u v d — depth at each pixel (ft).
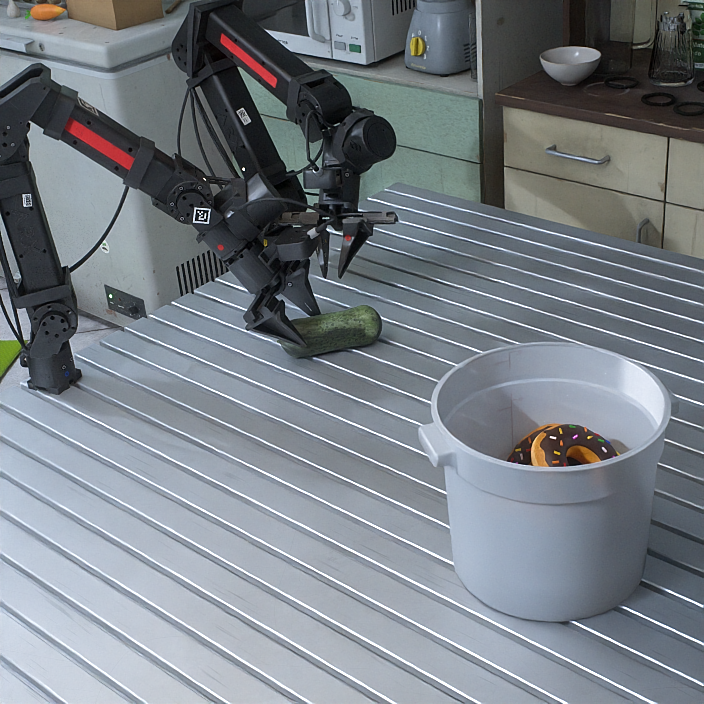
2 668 3.823
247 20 5.709
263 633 3.924
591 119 7.849
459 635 3.790
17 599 4.108
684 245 7.825
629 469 3.520
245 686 3.673
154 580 4.138
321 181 5.219
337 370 5.305
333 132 5.442
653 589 3.933
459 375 3.983
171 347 5.570
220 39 5.712
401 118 9.107
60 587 4.145
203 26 5.721
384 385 5.133
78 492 4.624
